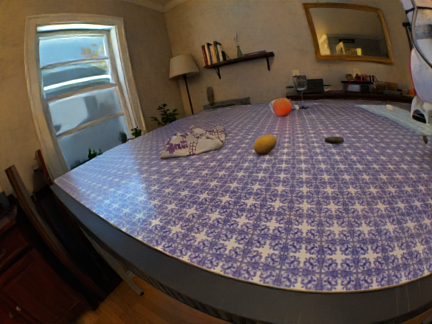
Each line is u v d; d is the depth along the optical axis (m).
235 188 0.245
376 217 0.110
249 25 1.457
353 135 0.315
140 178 0.353
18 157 0.644
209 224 0.186
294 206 0.177
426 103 0.190
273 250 0.132
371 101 0.719
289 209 0.175
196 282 0.121
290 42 1.350
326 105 0.746
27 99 0.670
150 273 0.135
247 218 0.181
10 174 0.394
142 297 0.780
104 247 0.214
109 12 1.112
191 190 0.266
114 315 0.634
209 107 2.120
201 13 1.605
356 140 0.286
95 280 0.779
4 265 0.249
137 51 1.520
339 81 1.261
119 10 1.204
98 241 0.218
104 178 0.400
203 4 1.535
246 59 1.564
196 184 0.281
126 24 1.327
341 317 0.052
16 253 0.335
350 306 0.055
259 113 0.807
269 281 0.104
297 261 0.112
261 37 1.466
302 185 0.209
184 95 2.214
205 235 0.171
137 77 1.564
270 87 1.669
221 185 0.262
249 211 0.192
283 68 1.513
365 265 0.076
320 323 0.057
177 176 0.326
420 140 0.173
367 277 0.065
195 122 0.924
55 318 0.370
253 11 1.356
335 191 0.174
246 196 0.221
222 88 1.934
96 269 0.855
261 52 1.396
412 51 0.086
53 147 0.879
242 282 0.113
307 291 0.086
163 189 0.287
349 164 0.216
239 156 0.354
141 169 0.405
